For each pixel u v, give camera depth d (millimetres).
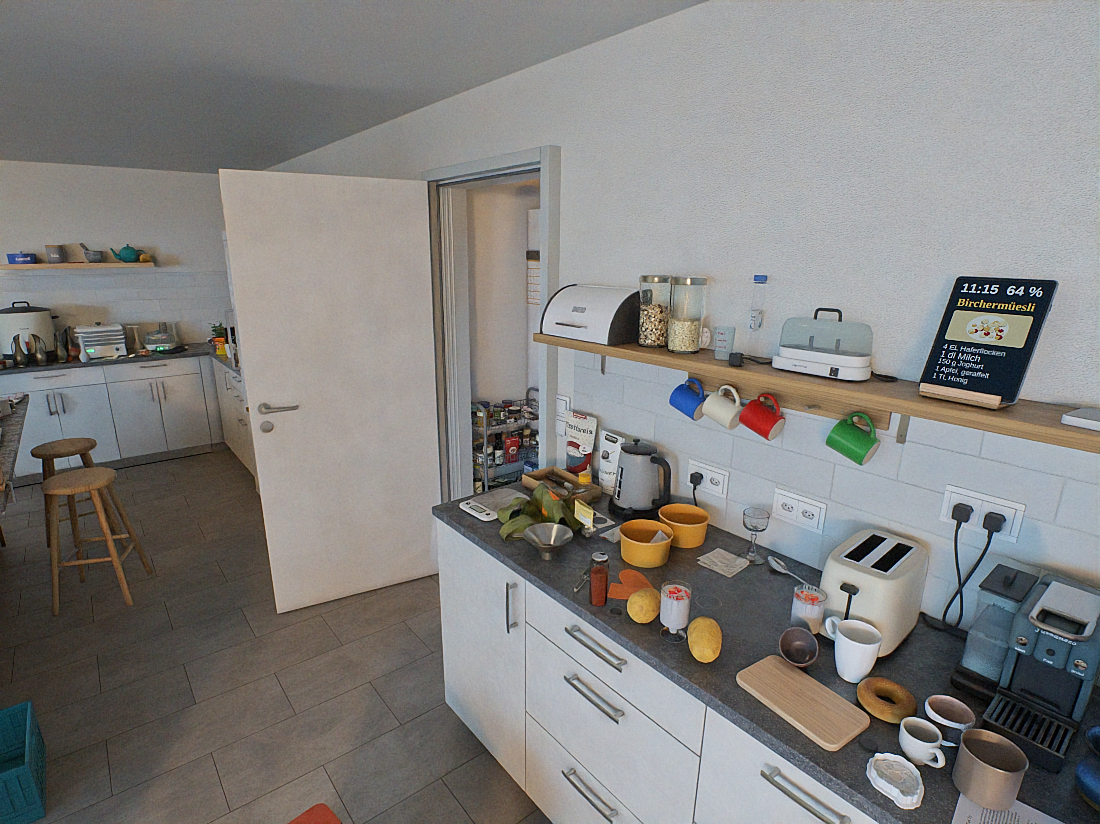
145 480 4509
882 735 1026
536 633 1603
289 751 2073
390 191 2634
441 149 2706
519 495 1999
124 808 1835
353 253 2622
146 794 1887
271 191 2405
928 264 1263
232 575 3204
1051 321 1115
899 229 1296
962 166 1184
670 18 1655
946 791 914
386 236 2674
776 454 1622
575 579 1524
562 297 1982
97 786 1909
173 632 2712
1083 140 1033
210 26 1748
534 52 1988
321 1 1578
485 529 1795
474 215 3152
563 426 2324
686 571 1567
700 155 1658
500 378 3501
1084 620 947
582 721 1502
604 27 1757
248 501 4157
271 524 2737
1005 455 1204
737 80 1532
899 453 1369
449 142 2645
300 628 2762
